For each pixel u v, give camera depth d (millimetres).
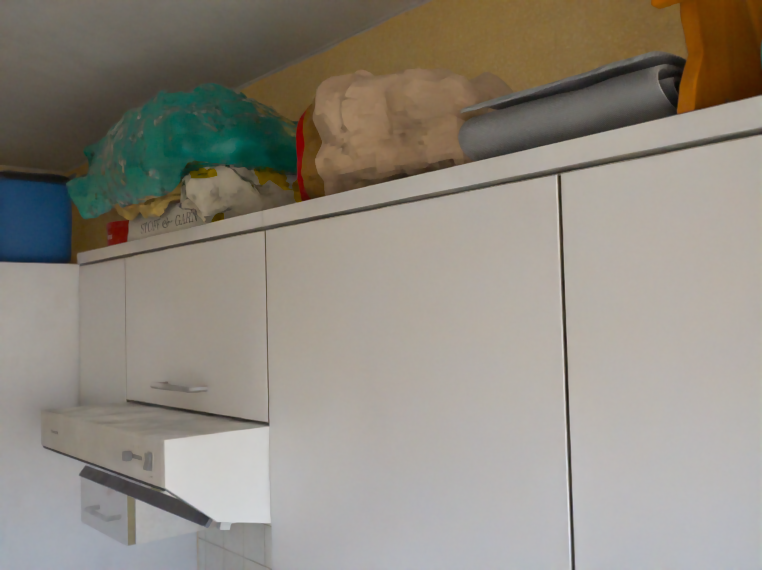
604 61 1170
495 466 893
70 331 1945
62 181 2195
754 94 803
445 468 955
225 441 1215
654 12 1108
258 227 1293
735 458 681
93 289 1883
